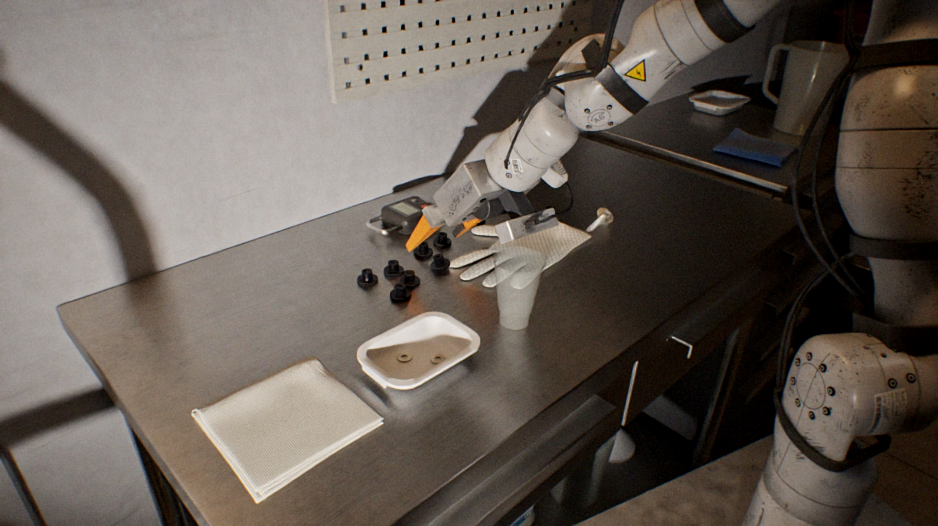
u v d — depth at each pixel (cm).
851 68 52.9
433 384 74.2
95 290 88.6
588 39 67.2
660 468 154.4
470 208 81.4
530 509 135.5
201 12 84.0
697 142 150.1
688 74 184.2
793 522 62.4
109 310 84.9
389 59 104.3
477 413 70.3
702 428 147.6
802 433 58.7
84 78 77.6
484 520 66.1
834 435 55.1
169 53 83.3
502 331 83.5
